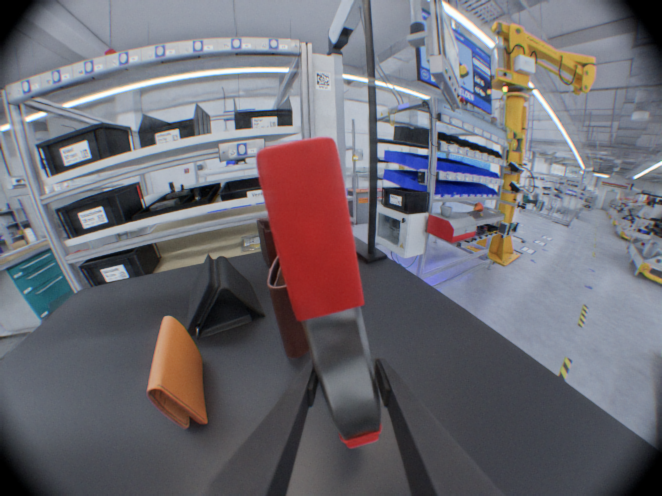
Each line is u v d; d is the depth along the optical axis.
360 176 6.483
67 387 0.121
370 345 0.252
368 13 0.250
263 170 0.058
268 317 0.309
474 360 0.202
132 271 0.556
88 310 0.270
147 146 0.447
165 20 1.680
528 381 0.151
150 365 0.194
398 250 1.385
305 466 0.117
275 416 0.051
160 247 0.873
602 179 8.127
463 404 0.153
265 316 0.311
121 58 0.259
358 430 0.080
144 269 0.605
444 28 0.456
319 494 0.095
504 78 1.310
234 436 0.136
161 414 0.138
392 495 0.090
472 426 0.129
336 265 0.069
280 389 0.193
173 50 0.318
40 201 0.289
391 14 2.314
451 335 0.249
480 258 2.017
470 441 0.116
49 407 0.089
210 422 0.145
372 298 0.348
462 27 1.779
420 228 1.299
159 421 0.131
